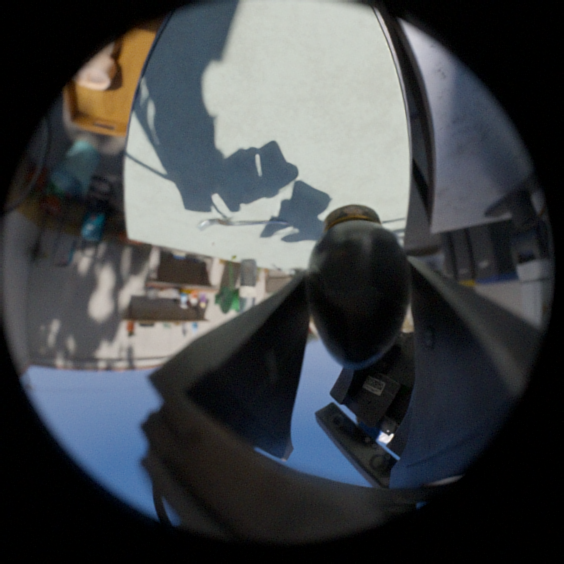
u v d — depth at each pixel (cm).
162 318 163.9
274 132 11.6
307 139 12.3
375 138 10.5
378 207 22.9
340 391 11.9
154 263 133.1
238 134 11.7
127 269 136.4
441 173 12.9
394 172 14.3
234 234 38.6
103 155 52.0
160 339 156.3
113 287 120.8
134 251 144.4
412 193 99.7
